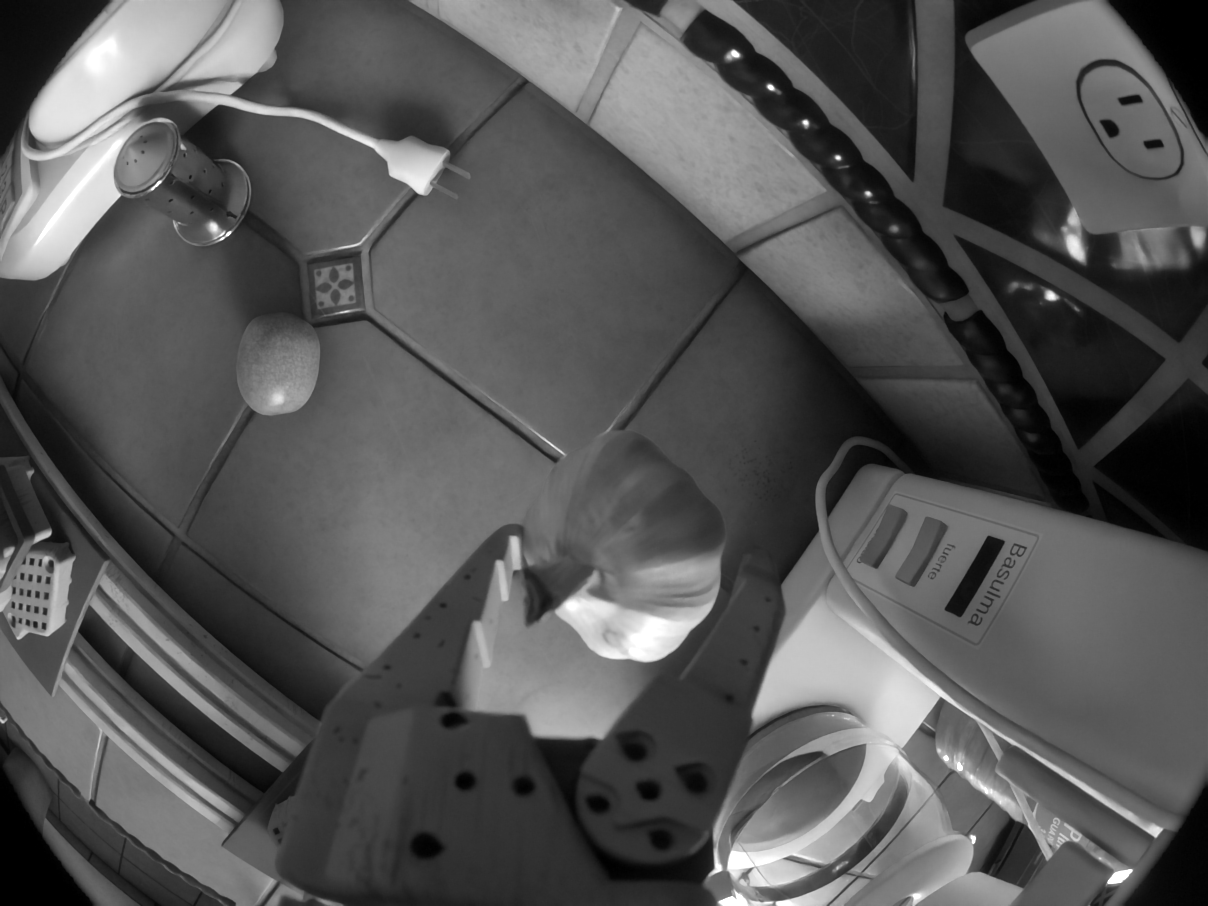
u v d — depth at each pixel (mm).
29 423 207
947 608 215
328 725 77
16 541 139
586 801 65
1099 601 151
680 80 190
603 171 275
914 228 177
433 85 245
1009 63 85
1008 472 271
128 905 907
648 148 251
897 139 145
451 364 272
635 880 61
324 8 218
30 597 175
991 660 181
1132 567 143
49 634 182
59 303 204
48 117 106
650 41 177
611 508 124
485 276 269
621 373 294
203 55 158
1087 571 162
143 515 238
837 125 162
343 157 240
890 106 135
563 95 249
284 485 259
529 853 57
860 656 317
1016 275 156
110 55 109
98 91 121
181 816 261
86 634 233
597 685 318
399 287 259
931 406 282
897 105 133
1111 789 93
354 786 68
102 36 93
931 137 136
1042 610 173
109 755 242
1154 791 85
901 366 275
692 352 302
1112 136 75
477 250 266
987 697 176
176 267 225
